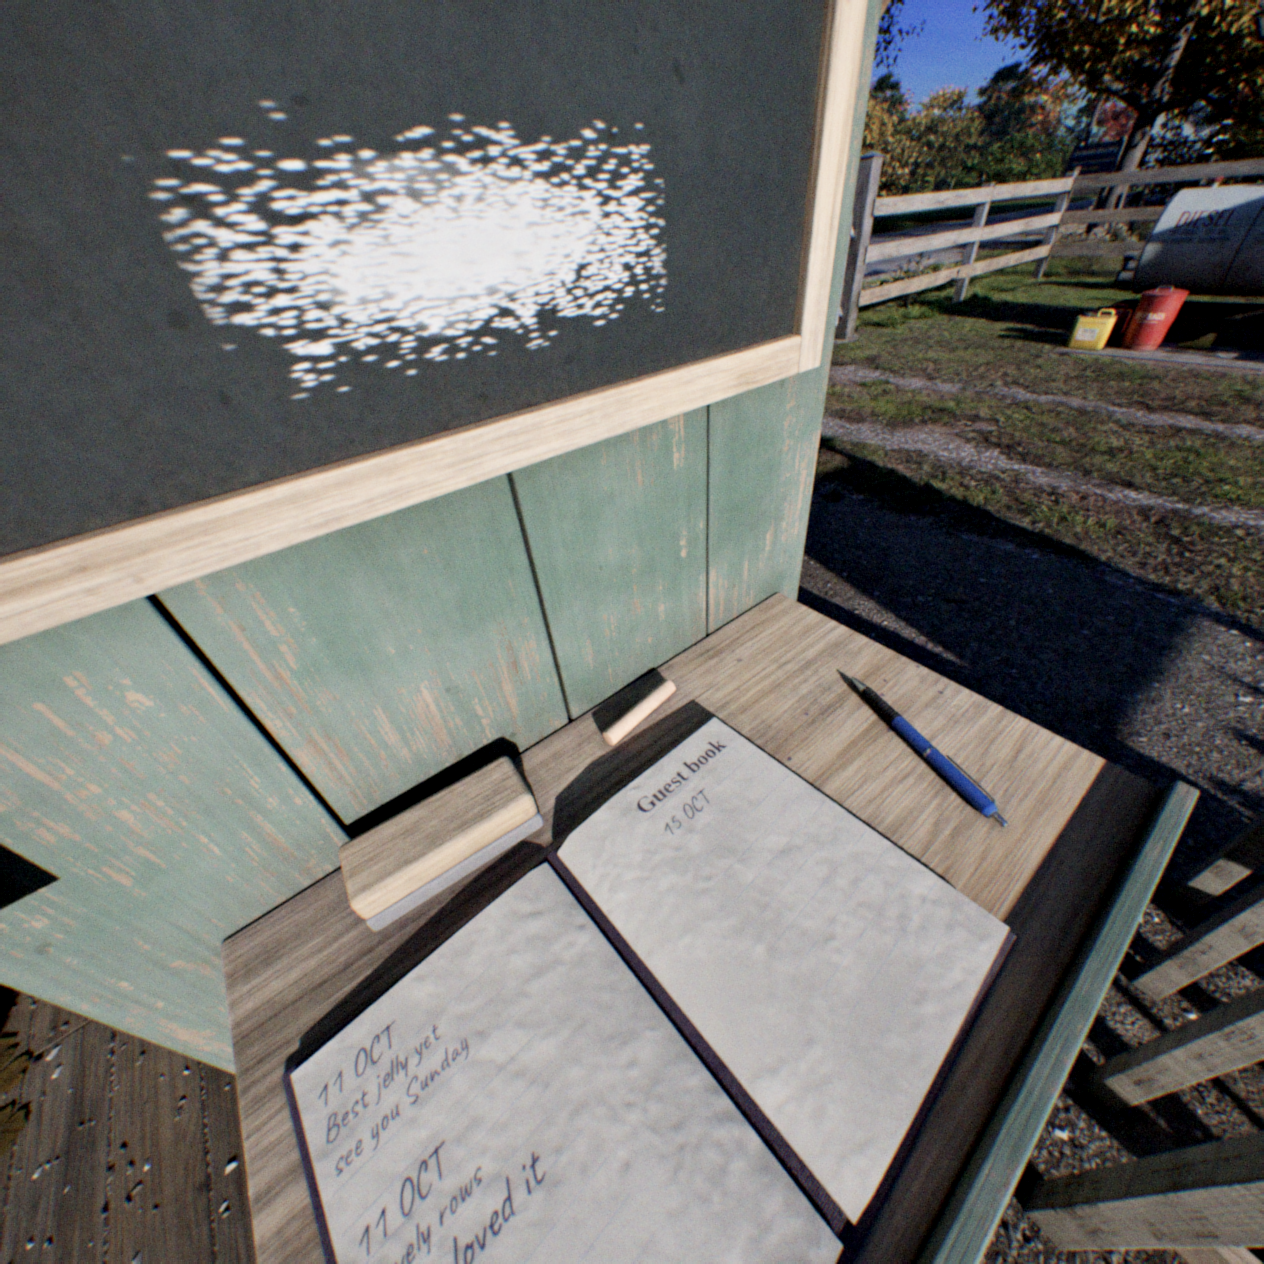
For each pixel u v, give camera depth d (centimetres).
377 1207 20.5
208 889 27.8
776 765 34.5
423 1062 23.9
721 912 27.2
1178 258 430.0
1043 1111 20.8
